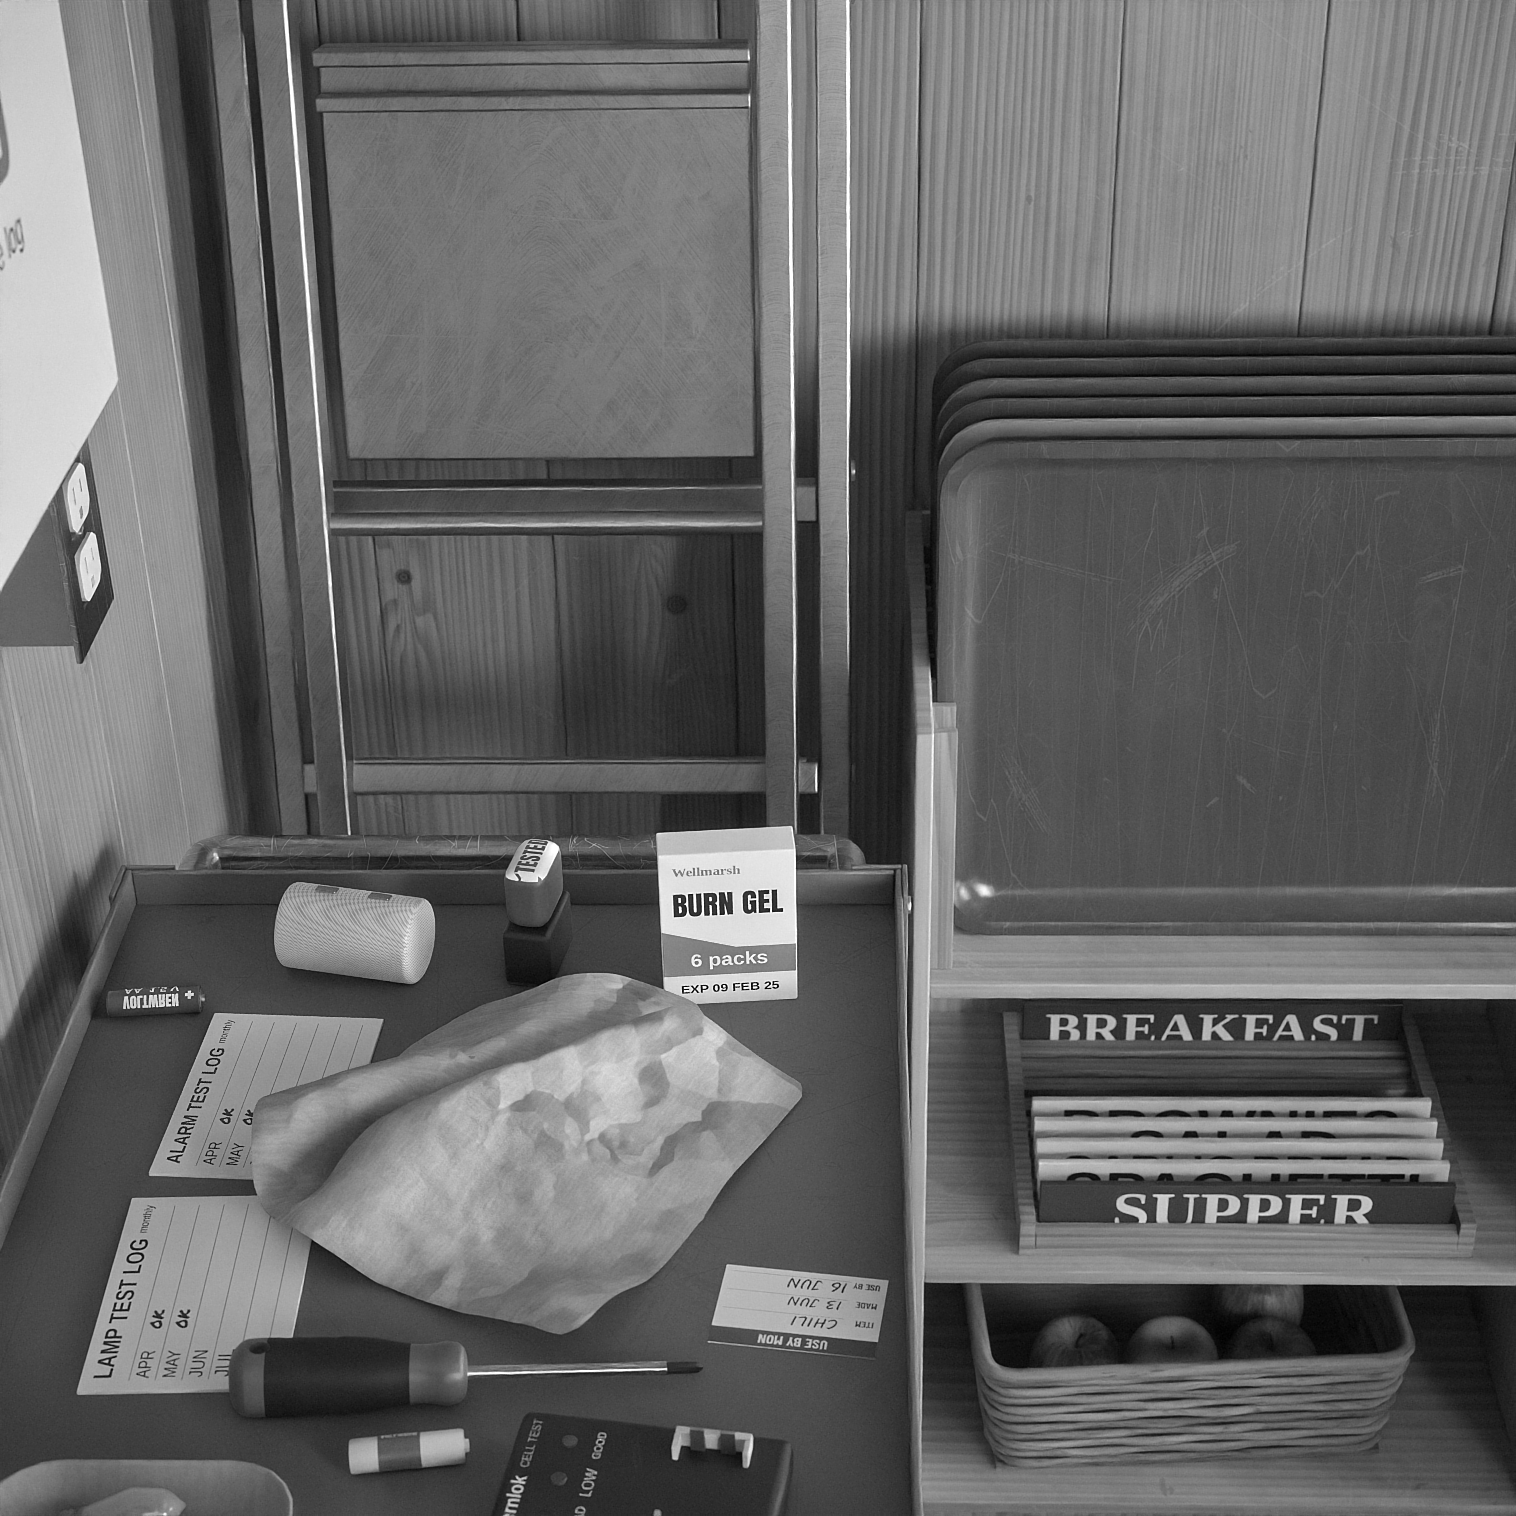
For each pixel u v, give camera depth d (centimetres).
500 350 175.9
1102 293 187.3
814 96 180.4
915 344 189.9
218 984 141.9
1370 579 174.2
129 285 159.7
